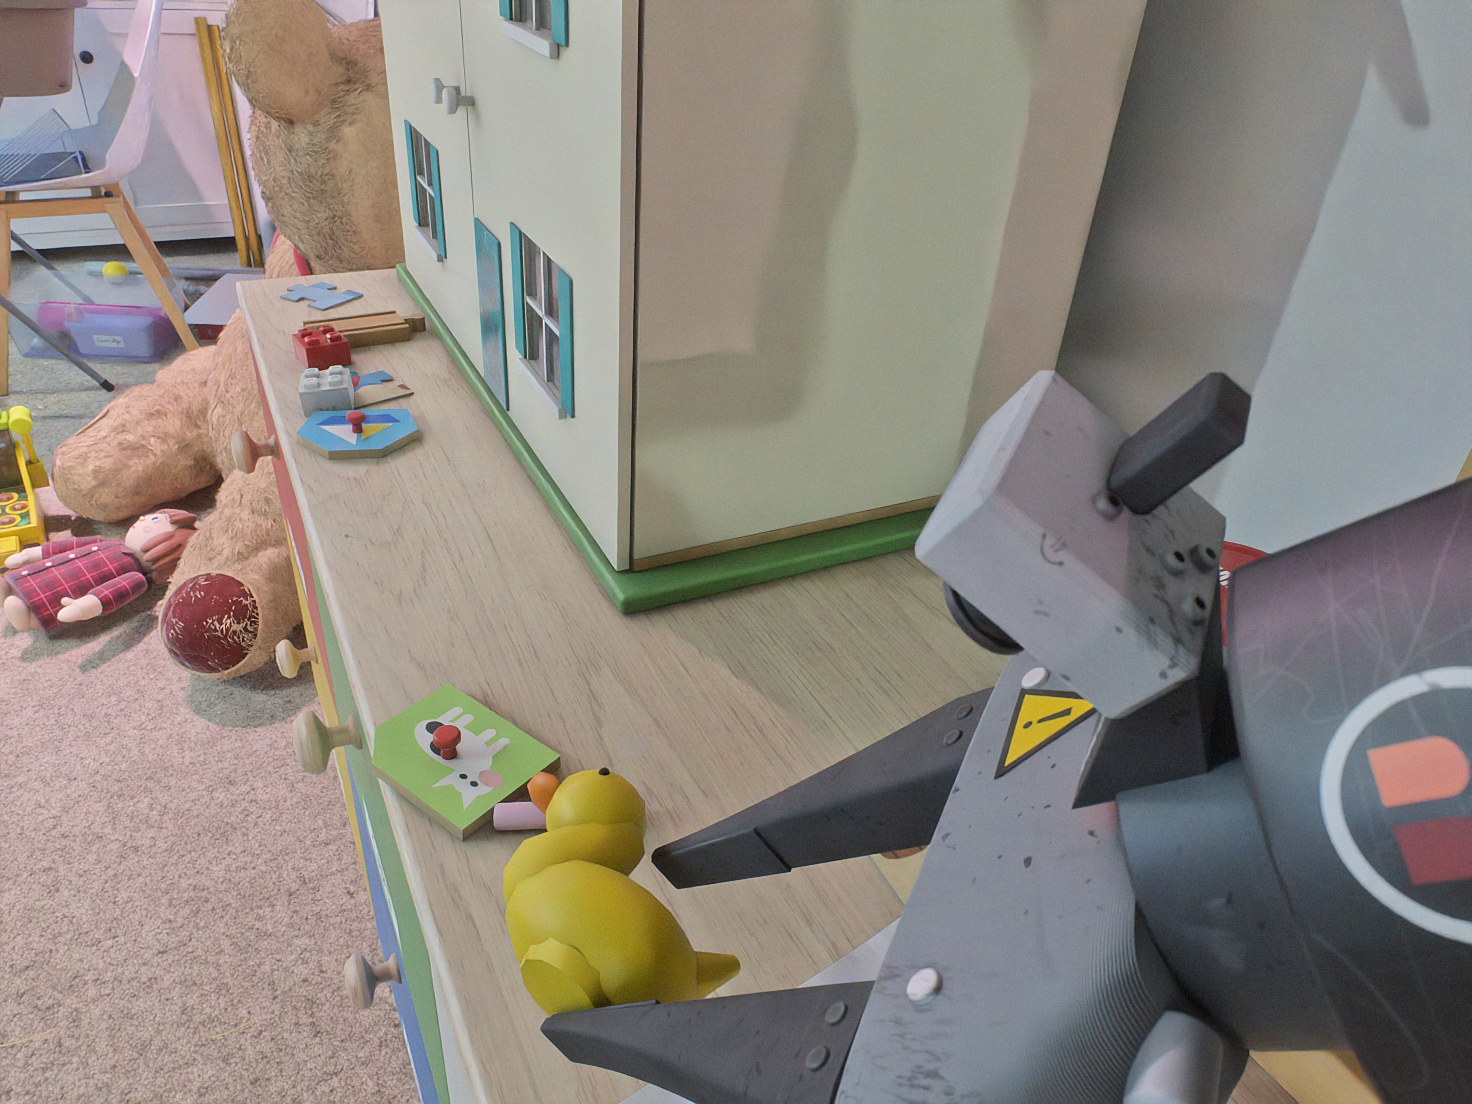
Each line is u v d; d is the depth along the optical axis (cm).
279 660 90.9
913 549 61.8
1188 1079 13.5
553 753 44.7
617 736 46.8
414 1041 67.2
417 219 83.7
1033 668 21.5
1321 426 53.6
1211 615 14.5
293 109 127.5
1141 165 60.4
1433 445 48.7
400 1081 113.4
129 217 264.7
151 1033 116.0
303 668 169.0
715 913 39.2
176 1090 110.9
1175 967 14.5
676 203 45.9
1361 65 48.4
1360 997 9.4
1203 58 55.5
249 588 157.9
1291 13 50.8
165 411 196.8
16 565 176.6
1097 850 15.8
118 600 168.9
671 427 51.9
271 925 128.6
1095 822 16.3
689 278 48.1
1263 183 53.9
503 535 60.0
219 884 133.1
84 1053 113.6
